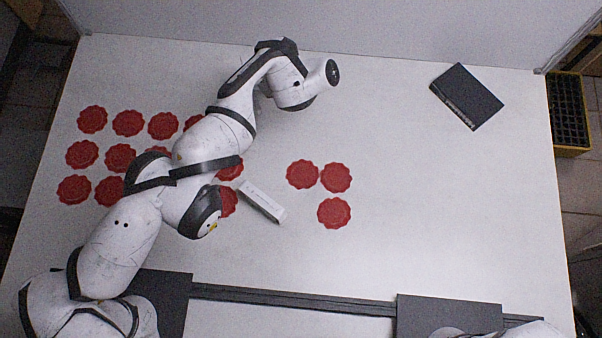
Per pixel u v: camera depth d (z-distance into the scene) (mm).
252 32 1450
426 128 1417
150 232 783
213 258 1264
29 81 2329
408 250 1278
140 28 1488
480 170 1368
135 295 1180
